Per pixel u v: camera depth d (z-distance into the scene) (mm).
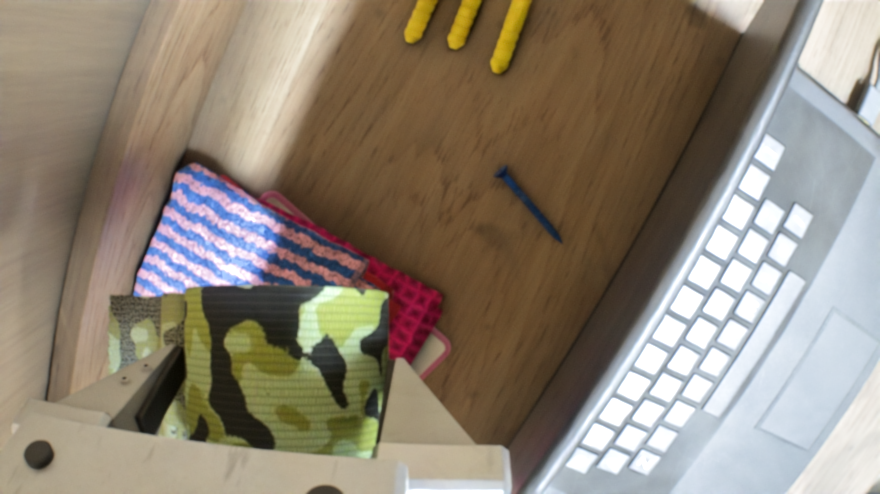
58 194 253
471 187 348
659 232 189
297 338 131
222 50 325
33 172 223
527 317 368
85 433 87
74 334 299
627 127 334
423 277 364
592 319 321
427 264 361
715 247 333
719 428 367
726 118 154
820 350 349
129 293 354
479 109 335
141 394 128
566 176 344
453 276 363
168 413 159
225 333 130
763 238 330
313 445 129
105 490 77
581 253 355
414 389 135
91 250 284
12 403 272
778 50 108
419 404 129
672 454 373
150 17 250
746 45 221
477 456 108
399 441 115
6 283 232
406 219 354
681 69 323
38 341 285
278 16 325
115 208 285
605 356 136
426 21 316
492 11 320
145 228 338
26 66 184
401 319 356
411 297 352
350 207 354
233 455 87
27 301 259
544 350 373
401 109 337
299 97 337
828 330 345
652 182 342
